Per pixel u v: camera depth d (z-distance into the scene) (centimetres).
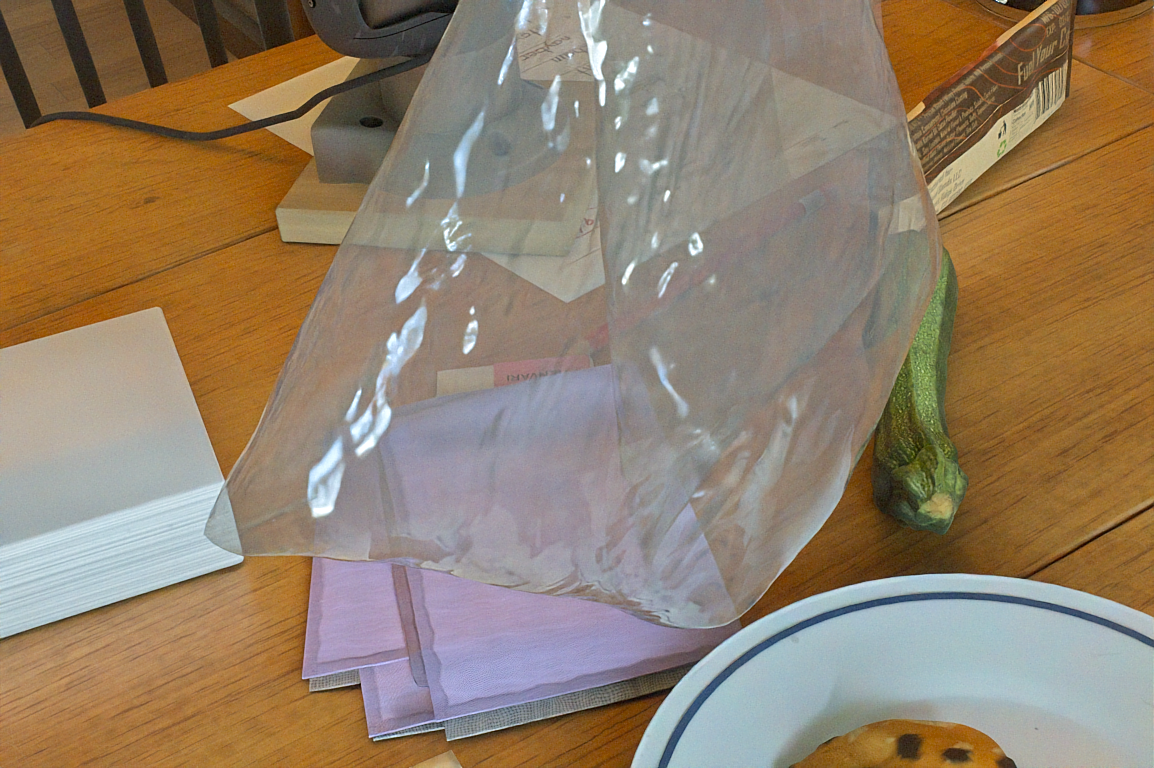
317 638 58.8
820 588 59.3
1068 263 74.2
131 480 61.0
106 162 89.1
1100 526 60.7
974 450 64.6
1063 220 77.0
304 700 57.1
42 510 60.0
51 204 85.9
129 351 67.6
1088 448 64.2
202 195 85.4
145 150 89.8
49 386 66.1
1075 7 83.6
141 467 61.5
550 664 56.4
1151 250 74.5
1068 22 81.9
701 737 52.4
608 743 54.5
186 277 79.2
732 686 53.9
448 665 56.6
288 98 93.3
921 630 55.5
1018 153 82.1
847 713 53.7
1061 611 55.2
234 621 60.4
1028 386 67.5
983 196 79.3
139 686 58.2
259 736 55.9
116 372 66.5
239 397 71.3
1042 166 81.0
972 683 54.2
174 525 60.7
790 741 52.8
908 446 59.6
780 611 56.0
